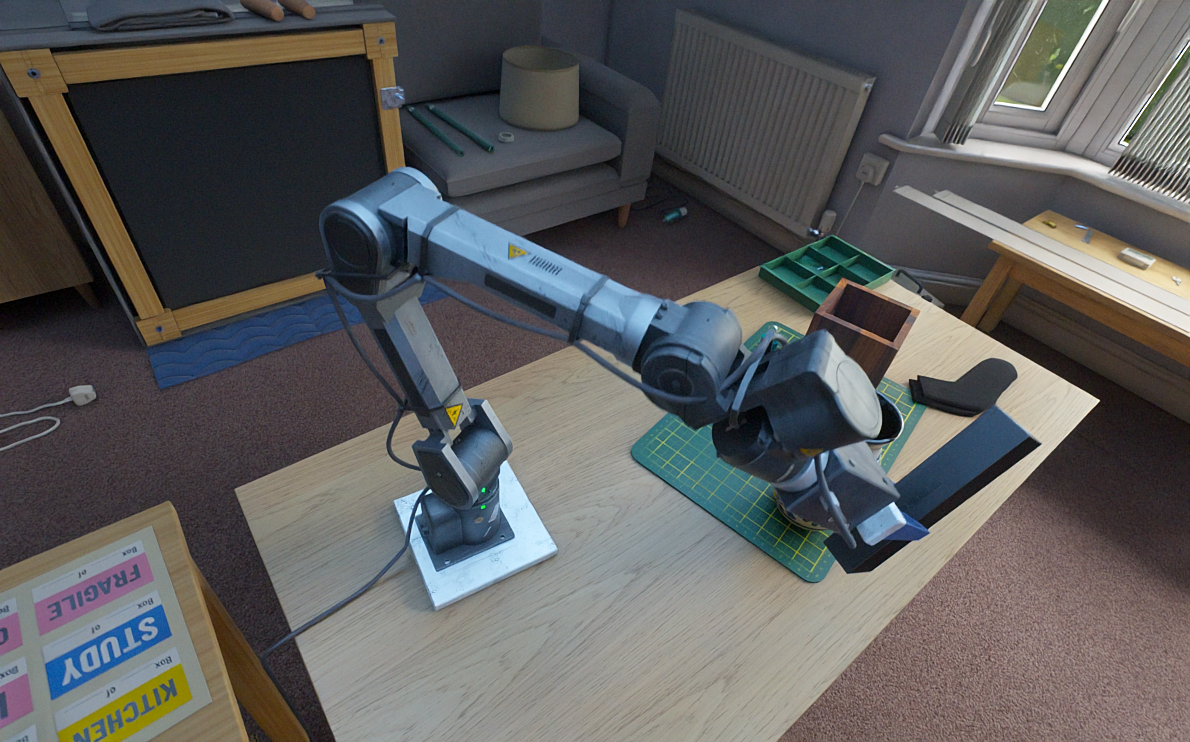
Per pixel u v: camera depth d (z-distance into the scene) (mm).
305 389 1753
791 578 749
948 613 1422
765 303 1181
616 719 614
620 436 894
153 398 1676
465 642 656
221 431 1615
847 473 457
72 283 1802
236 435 1610
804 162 2264
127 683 524
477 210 2043
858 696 1265
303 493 773
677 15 2488
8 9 1429
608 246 2486
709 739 608
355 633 652
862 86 2000
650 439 891
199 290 1821
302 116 1715
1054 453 1844
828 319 929
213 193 1690
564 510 791
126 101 1456
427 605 682
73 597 573
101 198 1519
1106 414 2001
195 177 1640
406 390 593
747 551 771
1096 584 1518
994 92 2039
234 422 1641
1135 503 1727
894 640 1362
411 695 612
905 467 901
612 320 431
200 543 1378
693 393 418
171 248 1706
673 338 415
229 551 1370
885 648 1346
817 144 2197
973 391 1022
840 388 391
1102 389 2096
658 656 664
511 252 456
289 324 1949
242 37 1523
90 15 1392
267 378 1771
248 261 1861
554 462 847
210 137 1607
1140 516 1693
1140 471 1822
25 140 1673
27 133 1779
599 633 676
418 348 570
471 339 1982
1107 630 1428
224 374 1767
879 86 2048
